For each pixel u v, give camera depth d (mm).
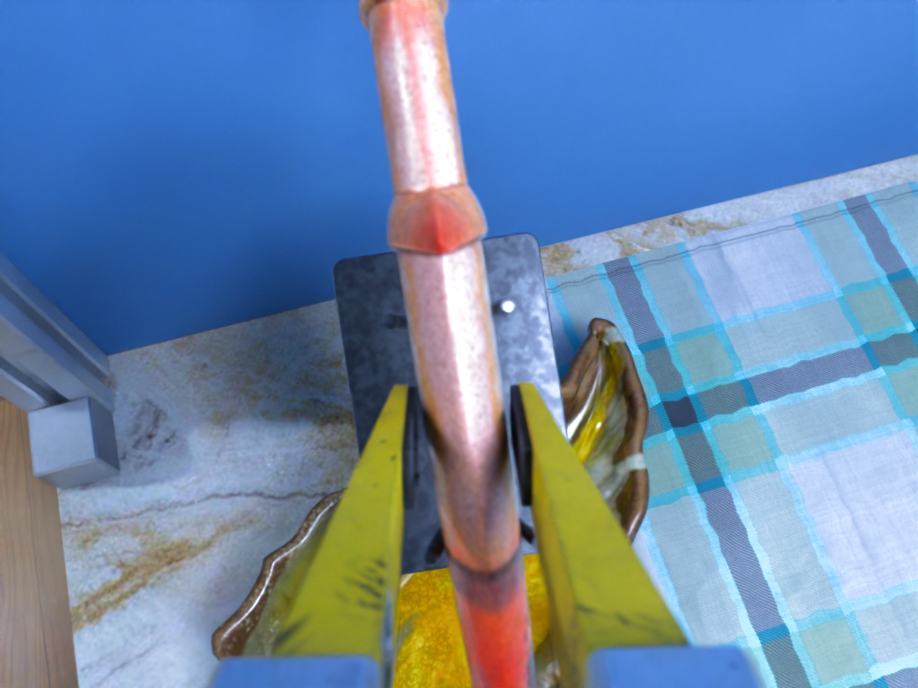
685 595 463
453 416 161
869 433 507
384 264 321
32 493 1231
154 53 305
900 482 495
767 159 532
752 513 484
